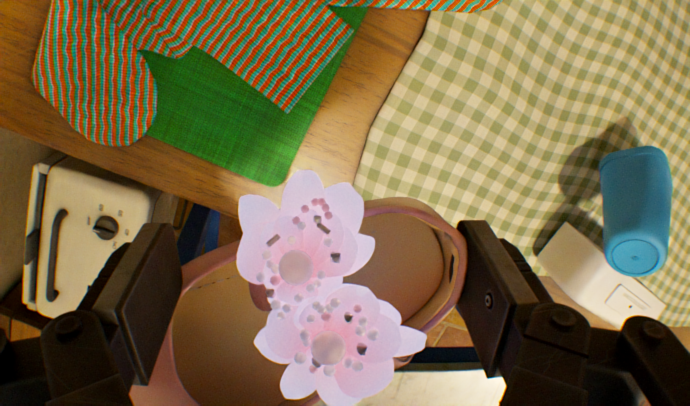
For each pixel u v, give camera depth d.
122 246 0.105
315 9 0.290
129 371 0.083
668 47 0.347
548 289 0.420
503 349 0.089
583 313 0.443
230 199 0.336
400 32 0.311
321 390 0.104
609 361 0.073
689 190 0.411
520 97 0.341
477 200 0.369
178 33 0.269
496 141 0.351
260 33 0.291
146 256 0.095
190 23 0.268
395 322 0.098
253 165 0.328
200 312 0.133
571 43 0.332
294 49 0.300
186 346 0.132
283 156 0.330
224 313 0.134
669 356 0.067
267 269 0.106
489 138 0.349
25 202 0.851
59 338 0.069
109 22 0.265
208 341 0.133
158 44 0.282
